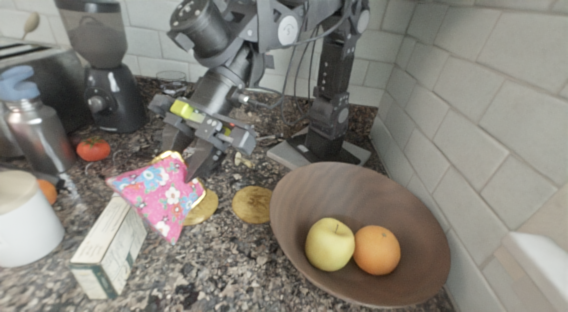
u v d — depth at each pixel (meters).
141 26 0.679
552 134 0.276
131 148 0.609
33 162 0.480
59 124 0.486
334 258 0.362
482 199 0.359
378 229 0.392
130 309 0.324
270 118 0.806
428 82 0.526
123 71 0.592
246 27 0.286
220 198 0.508
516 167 0.313
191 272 0.374
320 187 0.516
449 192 0.425
